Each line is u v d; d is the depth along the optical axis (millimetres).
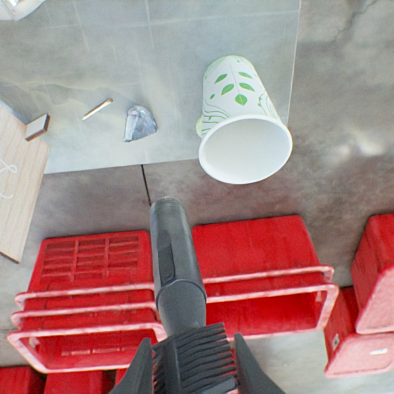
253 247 1871
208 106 392
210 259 1849
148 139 508
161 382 175
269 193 1867
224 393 154
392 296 1938
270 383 147
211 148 416
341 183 1848
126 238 1959
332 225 2073
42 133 457
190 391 160
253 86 391
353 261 2302
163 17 397
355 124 1602
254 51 429
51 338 2025
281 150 396
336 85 1465
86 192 1790
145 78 445
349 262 2342
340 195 1908
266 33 415
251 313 2059
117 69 435
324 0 1235
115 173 1718
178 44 419
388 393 4434
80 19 392
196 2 388
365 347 2399
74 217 1906
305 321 2012
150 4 386
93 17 392
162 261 246
